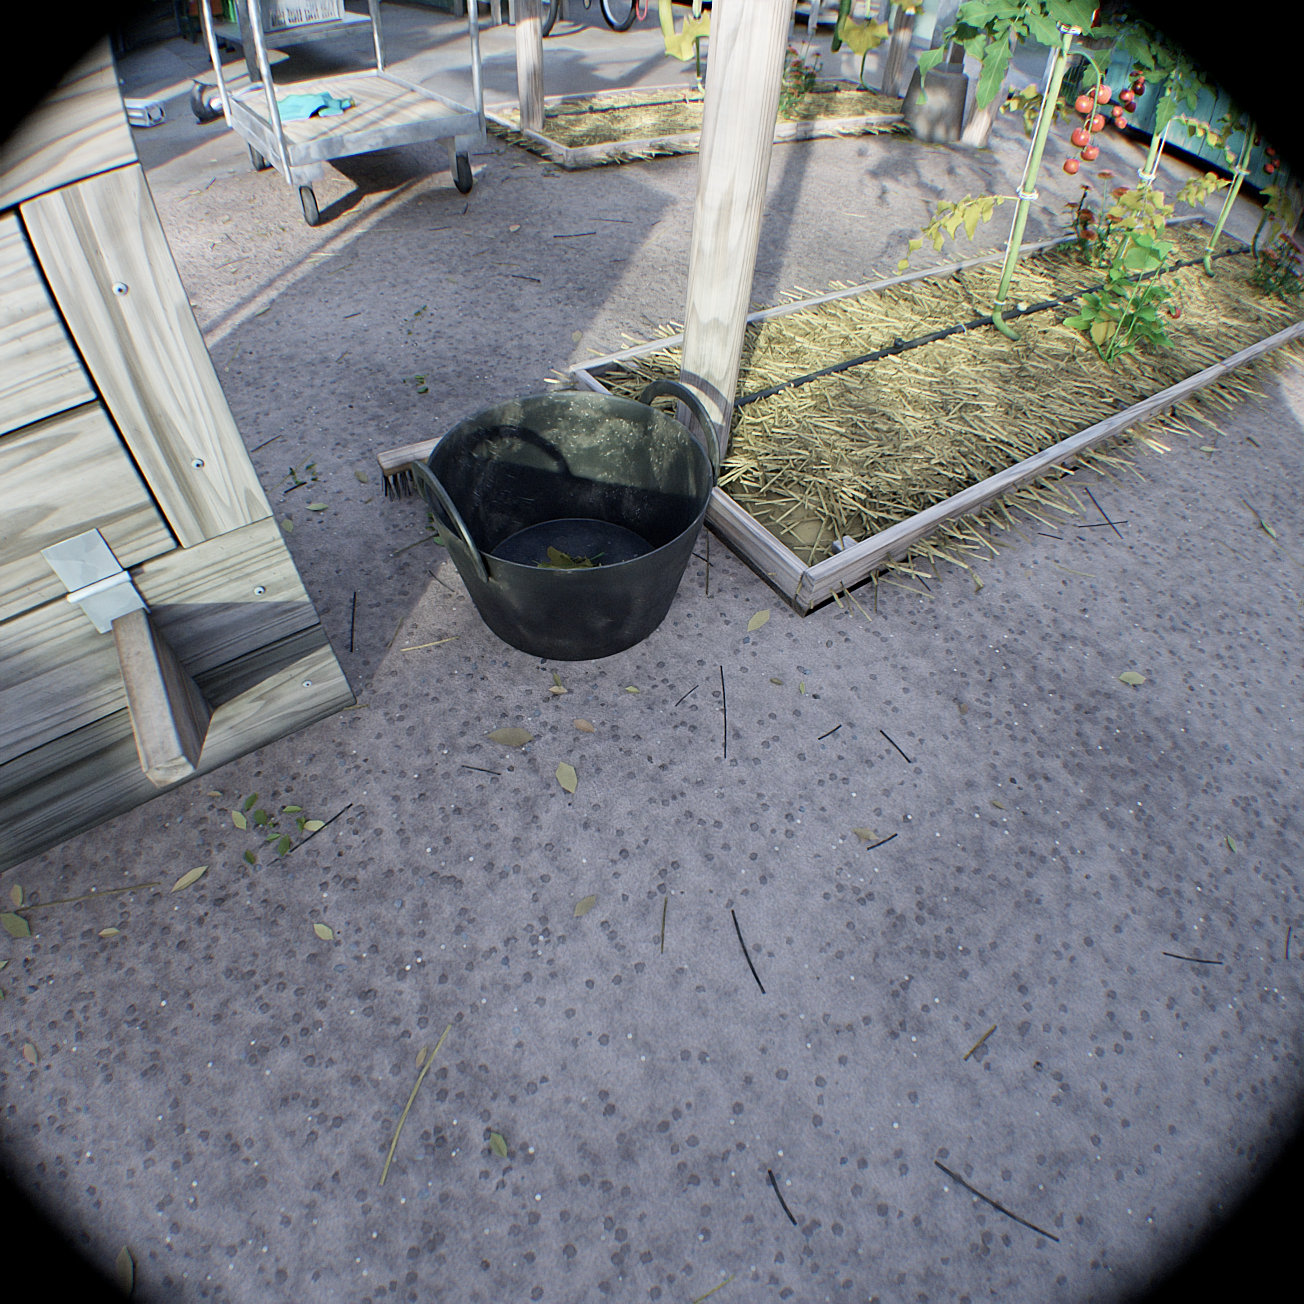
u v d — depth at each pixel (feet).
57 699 1.881
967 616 3.048
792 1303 1.571
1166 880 2.301
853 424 3.602
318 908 2.155
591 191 6.242
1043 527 3.460
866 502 3.223
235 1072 1.844
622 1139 1.806
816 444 3.461
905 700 2.753
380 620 2.903
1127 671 2.891
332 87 6.536
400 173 6.523
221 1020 1.927
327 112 5.738
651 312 4.703
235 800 2.368
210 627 2.047
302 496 3.383
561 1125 1.821
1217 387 4.377
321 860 2.254
